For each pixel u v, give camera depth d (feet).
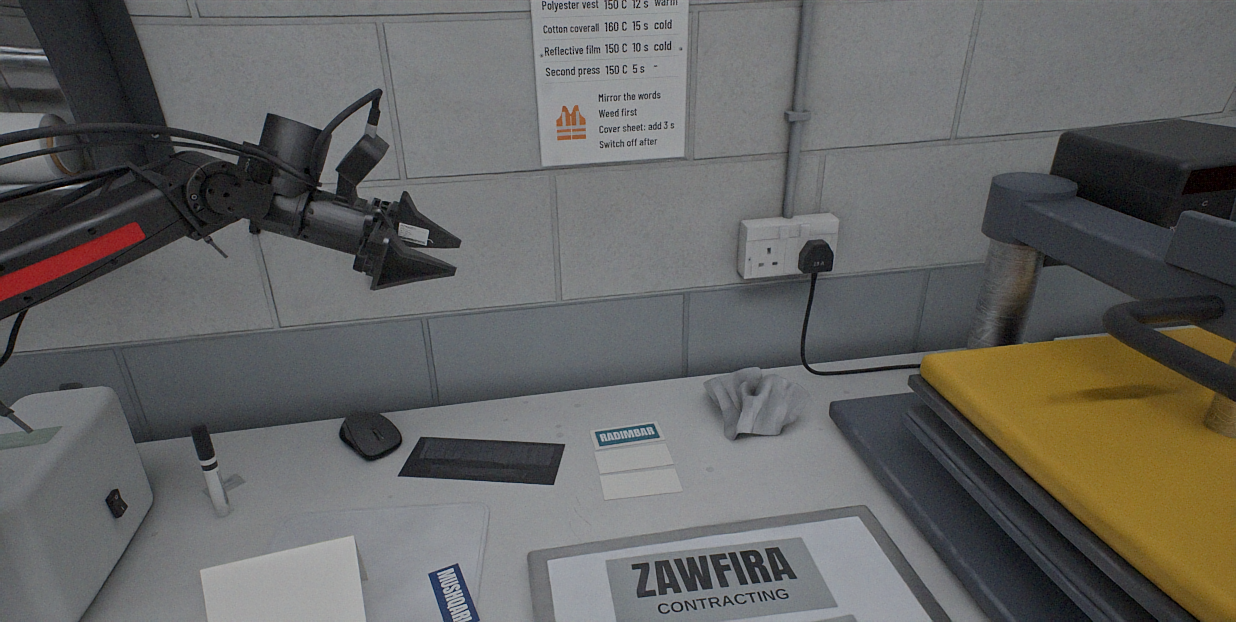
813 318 4.177
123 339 3.555
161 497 3.353
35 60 2.757
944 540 2.837
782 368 4.185
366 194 3.456
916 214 4.006
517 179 3.546
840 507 3.181
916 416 3.000
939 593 2.778
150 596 2.869
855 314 4.213
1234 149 2.817
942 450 2.854
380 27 3.173
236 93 3.189
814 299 4.124
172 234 2.274
